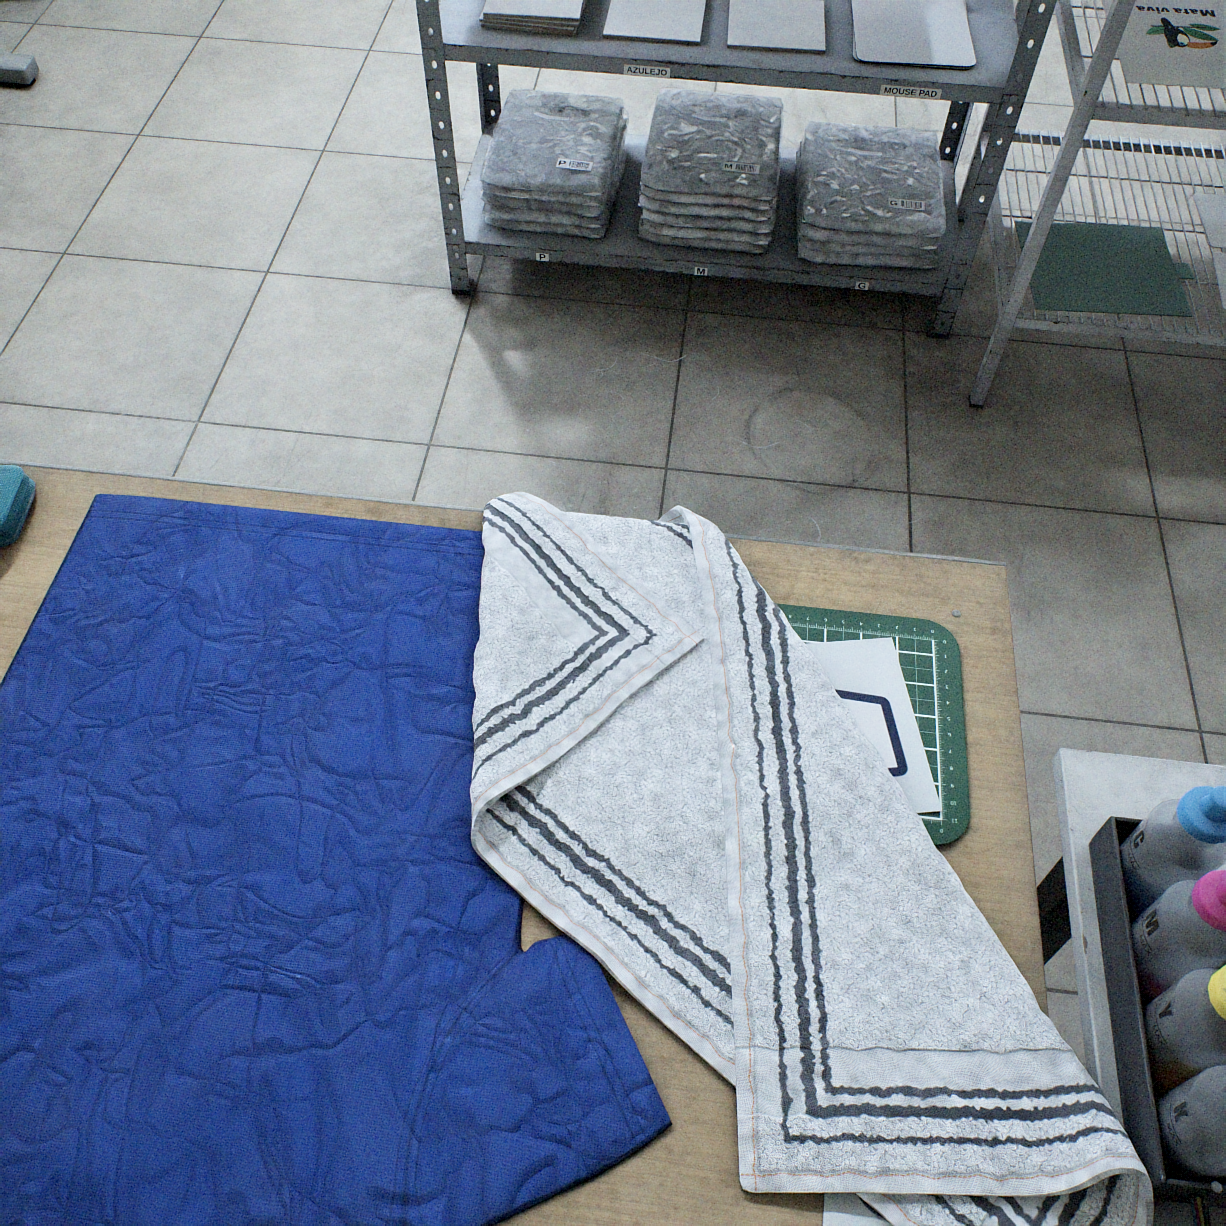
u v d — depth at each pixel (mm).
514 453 1928
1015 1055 646
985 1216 605
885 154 2082
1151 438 1969
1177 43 1642
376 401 1994
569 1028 657
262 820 729
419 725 771
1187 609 1761
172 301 2138
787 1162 617
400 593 834
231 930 688
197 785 743
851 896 702
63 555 856
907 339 2106
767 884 706
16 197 2313
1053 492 1895
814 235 1997
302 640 809
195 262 2204
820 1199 613
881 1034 654
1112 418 1996
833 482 1901
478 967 679
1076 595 1773
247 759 754
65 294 2145
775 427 1972
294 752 758
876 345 2095
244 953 680
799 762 748
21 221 2269
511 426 1964
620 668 789
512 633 797
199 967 675
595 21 1812
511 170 2008
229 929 688
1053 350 2094
